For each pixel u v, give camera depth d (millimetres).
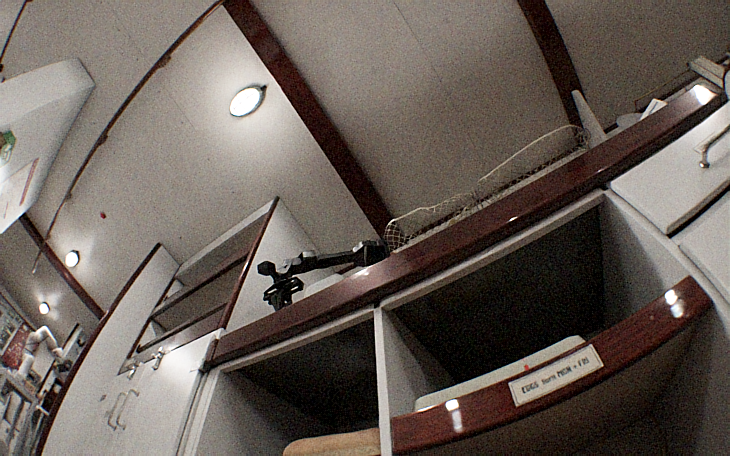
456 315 667
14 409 1694
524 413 309
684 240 293
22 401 1104
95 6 1061
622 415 437
